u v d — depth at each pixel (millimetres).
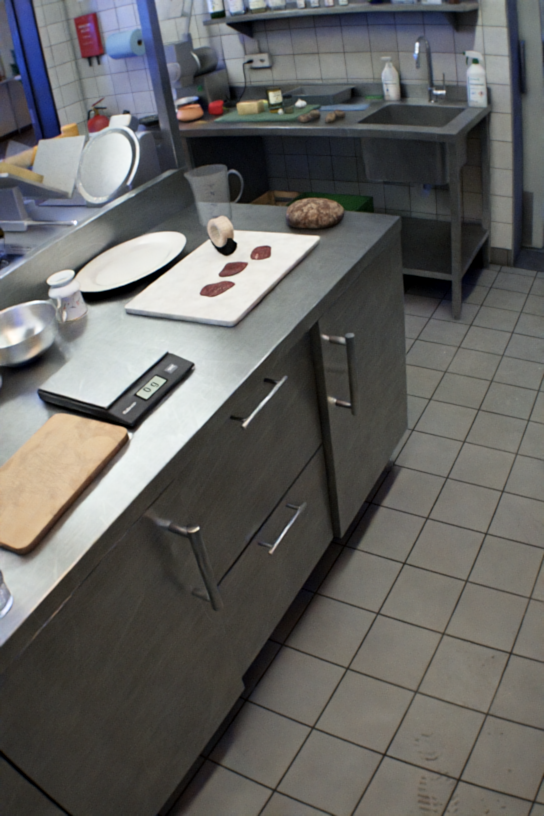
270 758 1520
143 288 1621
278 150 3679
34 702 895
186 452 1121
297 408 1515
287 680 1703
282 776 1476
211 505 1278
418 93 3050
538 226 3434
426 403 2565
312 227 1767
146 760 1202
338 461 1735
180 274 1617
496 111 2914
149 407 1195
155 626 1146
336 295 1510
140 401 1199
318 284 1502
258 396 1350
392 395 2012
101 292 1644
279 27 3180
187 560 1198
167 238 1813
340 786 1431
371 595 1892
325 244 1678
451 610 1801
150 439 1134
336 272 1540
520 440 2317
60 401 1239
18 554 952
